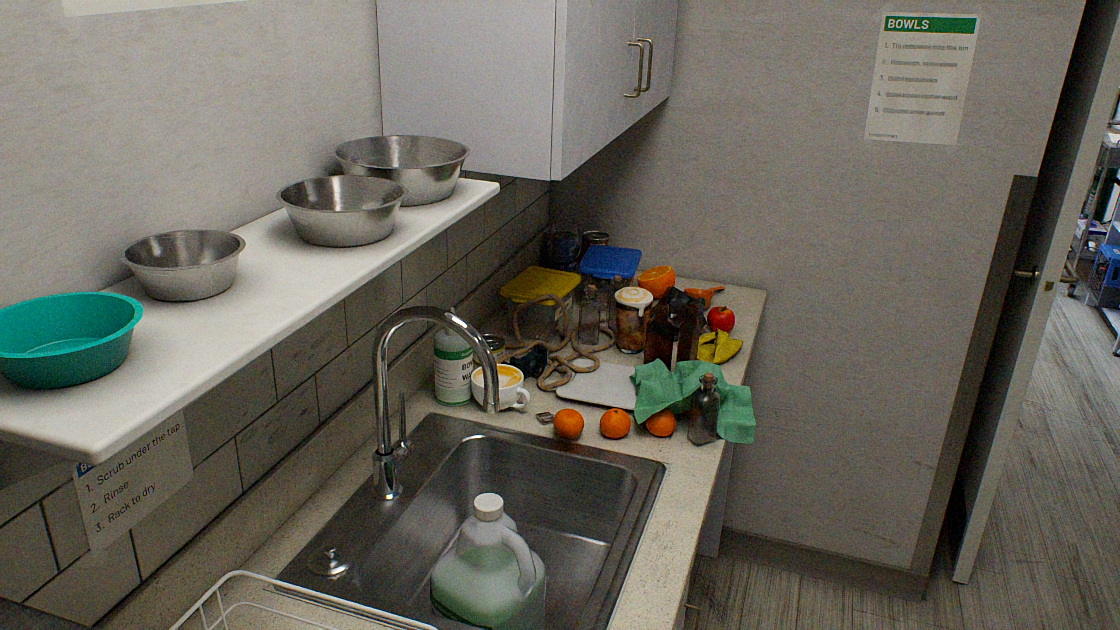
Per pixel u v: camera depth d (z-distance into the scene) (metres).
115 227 0.940
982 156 1.999
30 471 0.809
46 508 0.903
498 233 2.058
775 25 2.035
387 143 1.364
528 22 1.305
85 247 0.905
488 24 1.327
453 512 1.564
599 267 2.074
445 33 1.356
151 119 0.964
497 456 1.588
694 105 2.170
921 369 2.244
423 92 1.408
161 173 0.992
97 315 0.816
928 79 1.973
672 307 2.096
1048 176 2.273
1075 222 2.088
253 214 1.165
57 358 0.709
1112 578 2.626
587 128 1.492
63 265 0.882
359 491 1.410
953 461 2.312
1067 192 2.069
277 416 1.287
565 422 1.552
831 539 2.532
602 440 1.584
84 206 0.895
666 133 2.222
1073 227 2.094
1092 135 2.005
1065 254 2.123
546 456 1.553
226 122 1.083
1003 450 2.369
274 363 1.258
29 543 0.890
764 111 2.120
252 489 1.250
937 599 2.515
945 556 2.693
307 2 1.203
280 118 1.188
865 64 2.004
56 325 0.806
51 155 0.847
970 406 2.238
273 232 1.120
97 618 1.000
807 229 2.199
